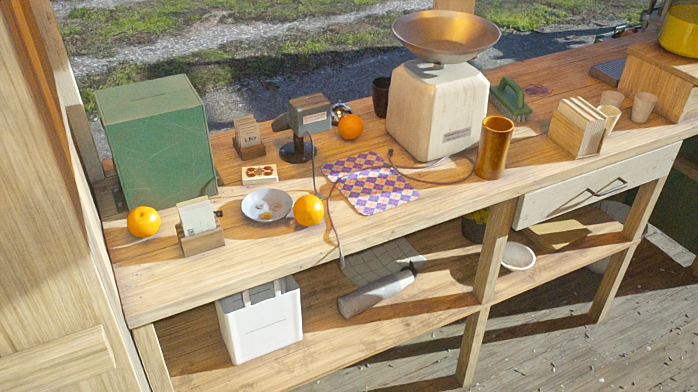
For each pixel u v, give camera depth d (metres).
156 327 1.640
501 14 4.827
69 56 4.148
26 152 0.663
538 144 1.572
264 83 3.796
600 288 2.138
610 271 2.068
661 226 2.589
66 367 0.827
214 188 1.369
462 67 1.464
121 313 1.058
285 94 3.699
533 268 1.837
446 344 2.128
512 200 1.480
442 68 1.450
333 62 4.089
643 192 1.844
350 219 1.313
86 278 0.799
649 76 1.698
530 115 1.699
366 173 1.452
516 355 2.090
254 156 1.506
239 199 1.370
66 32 4.491
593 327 2.195
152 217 1.231
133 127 1.189
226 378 1.507
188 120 1.237
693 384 1.997
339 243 1.240
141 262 1.198
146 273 1.173
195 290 1.136
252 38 4.433
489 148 1.383
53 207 0.717
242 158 1.493
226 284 1.153
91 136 1.362
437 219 1.349
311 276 1.804
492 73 1.924
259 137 1.501
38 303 0.786
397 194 1.383
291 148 1.539
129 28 4.562
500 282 1.787
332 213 1.330
